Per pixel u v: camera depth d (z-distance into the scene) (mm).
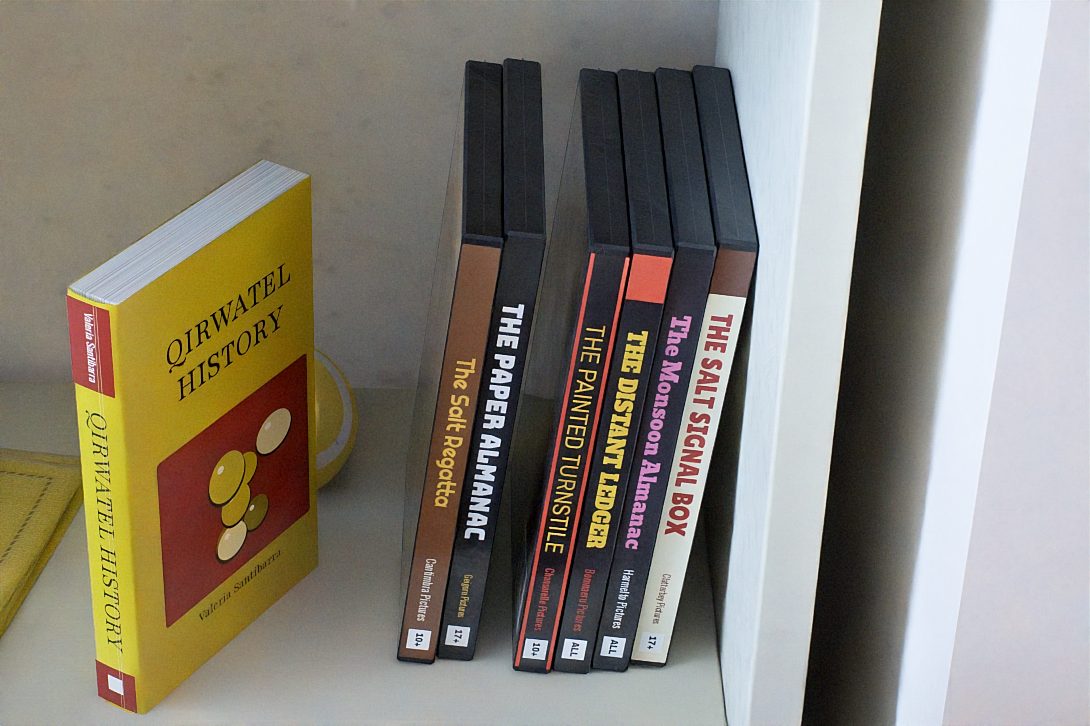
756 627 892
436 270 1039
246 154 1119
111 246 1142
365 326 1167
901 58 942
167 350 903
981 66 795
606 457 937
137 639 947
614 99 982
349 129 1113
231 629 1001
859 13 766
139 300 879
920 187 898
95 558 935
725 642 987
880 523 970
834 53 773
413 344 1173
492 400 932
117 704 968
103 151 1117
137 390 895
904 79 935
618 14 1085
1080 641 822
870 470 996
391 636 1010
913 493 901
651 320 906
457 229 925
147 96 1103
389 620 1018
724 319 912
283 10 1082
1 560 1033
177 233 910
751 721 914
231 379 945
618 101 983
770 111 872
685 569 972
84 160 1119
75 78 1097
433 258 1148
